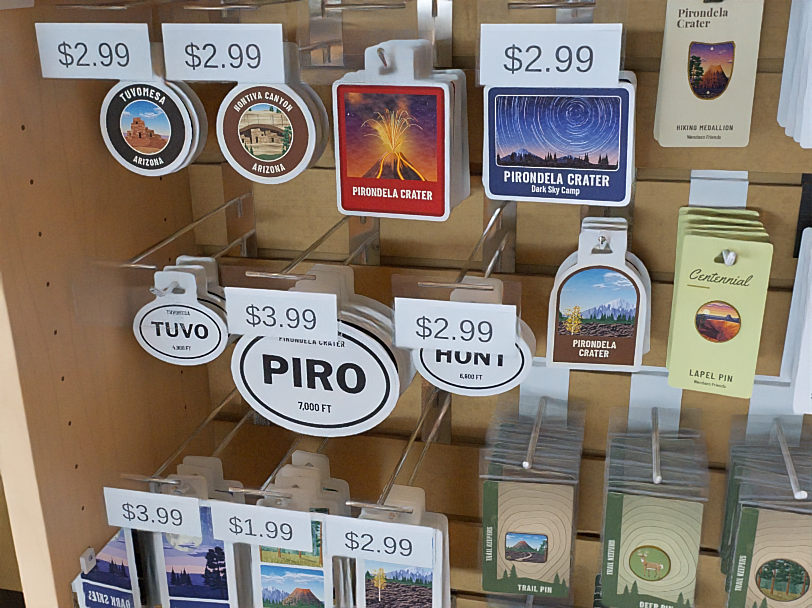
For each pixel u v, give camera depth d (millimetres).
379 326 632
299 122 565
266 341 624
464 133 588
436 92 536
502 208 687
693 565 630
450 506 790
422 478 787
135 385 683
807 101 515
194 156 609
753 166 638
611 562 646
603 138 520
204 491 681
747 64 542
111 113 592
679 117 558
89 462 630
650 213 665
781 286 674
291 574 686
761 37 609
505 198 556
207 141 728
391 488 659
